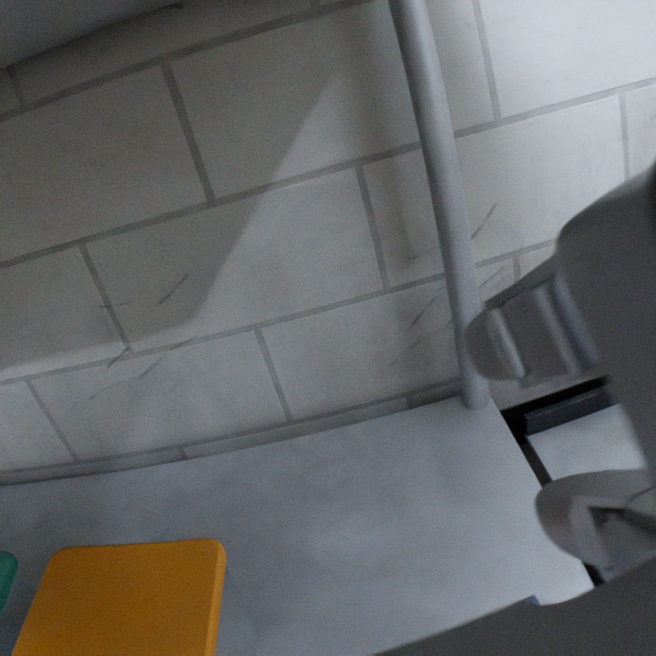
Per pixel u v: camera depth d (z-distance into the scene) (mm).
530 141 667
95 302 748
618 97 644
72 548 496
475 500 584
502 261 728
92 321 759
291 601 529
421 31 546
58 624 406
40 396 811
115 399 810
